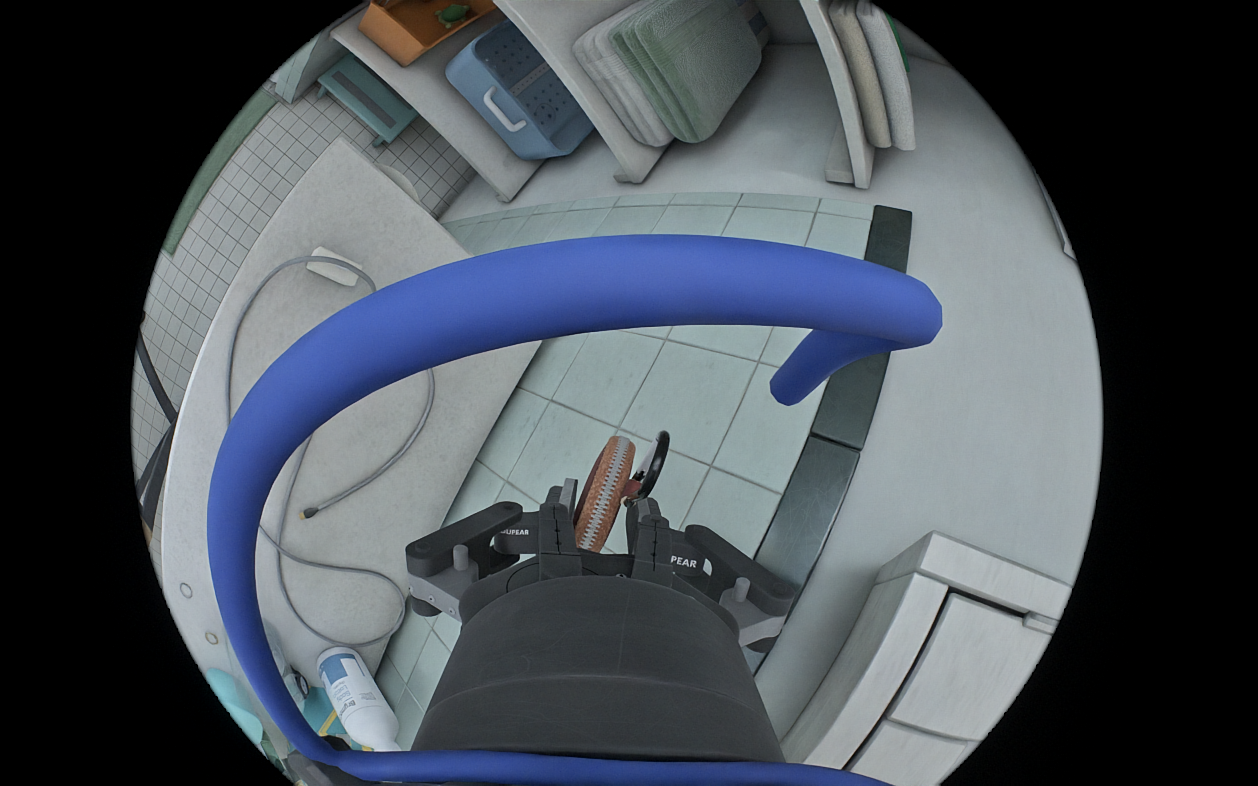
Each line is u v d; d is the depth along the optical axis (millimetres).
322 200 256
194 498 216
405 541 429
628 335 469
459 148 688
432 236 354
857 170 362
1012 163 264
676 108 449
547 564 112
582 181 714
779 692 251
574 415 460
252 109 442
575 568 113
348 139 764
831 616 259
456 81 571
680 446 379
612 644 60
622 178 618
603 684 51
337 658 351
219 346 220
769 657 268
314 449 322
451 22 500
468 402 449
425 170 989
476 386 451
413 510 429
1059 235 199
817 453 309
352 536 373
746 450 345
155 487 307
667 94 429
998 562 98
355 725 279
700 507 345
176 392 580
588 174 717
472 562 130
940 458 258
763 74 619
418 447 415
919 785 68
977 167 304
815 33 219
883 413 299
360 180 276
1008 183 268
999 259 267
